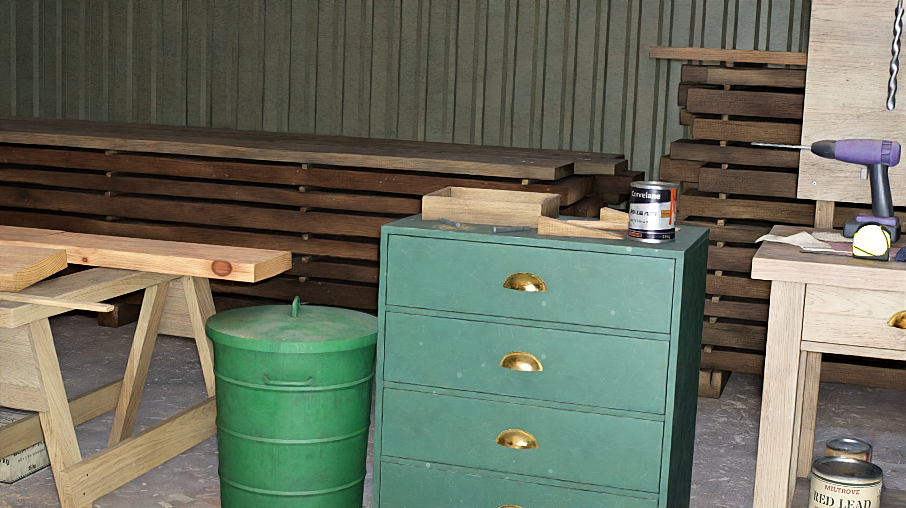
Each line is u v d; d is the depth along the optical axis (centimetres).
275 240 544.9
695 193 498.3
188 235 557.2
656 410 296.1
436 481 315.2
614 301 295.7
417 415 314.3
